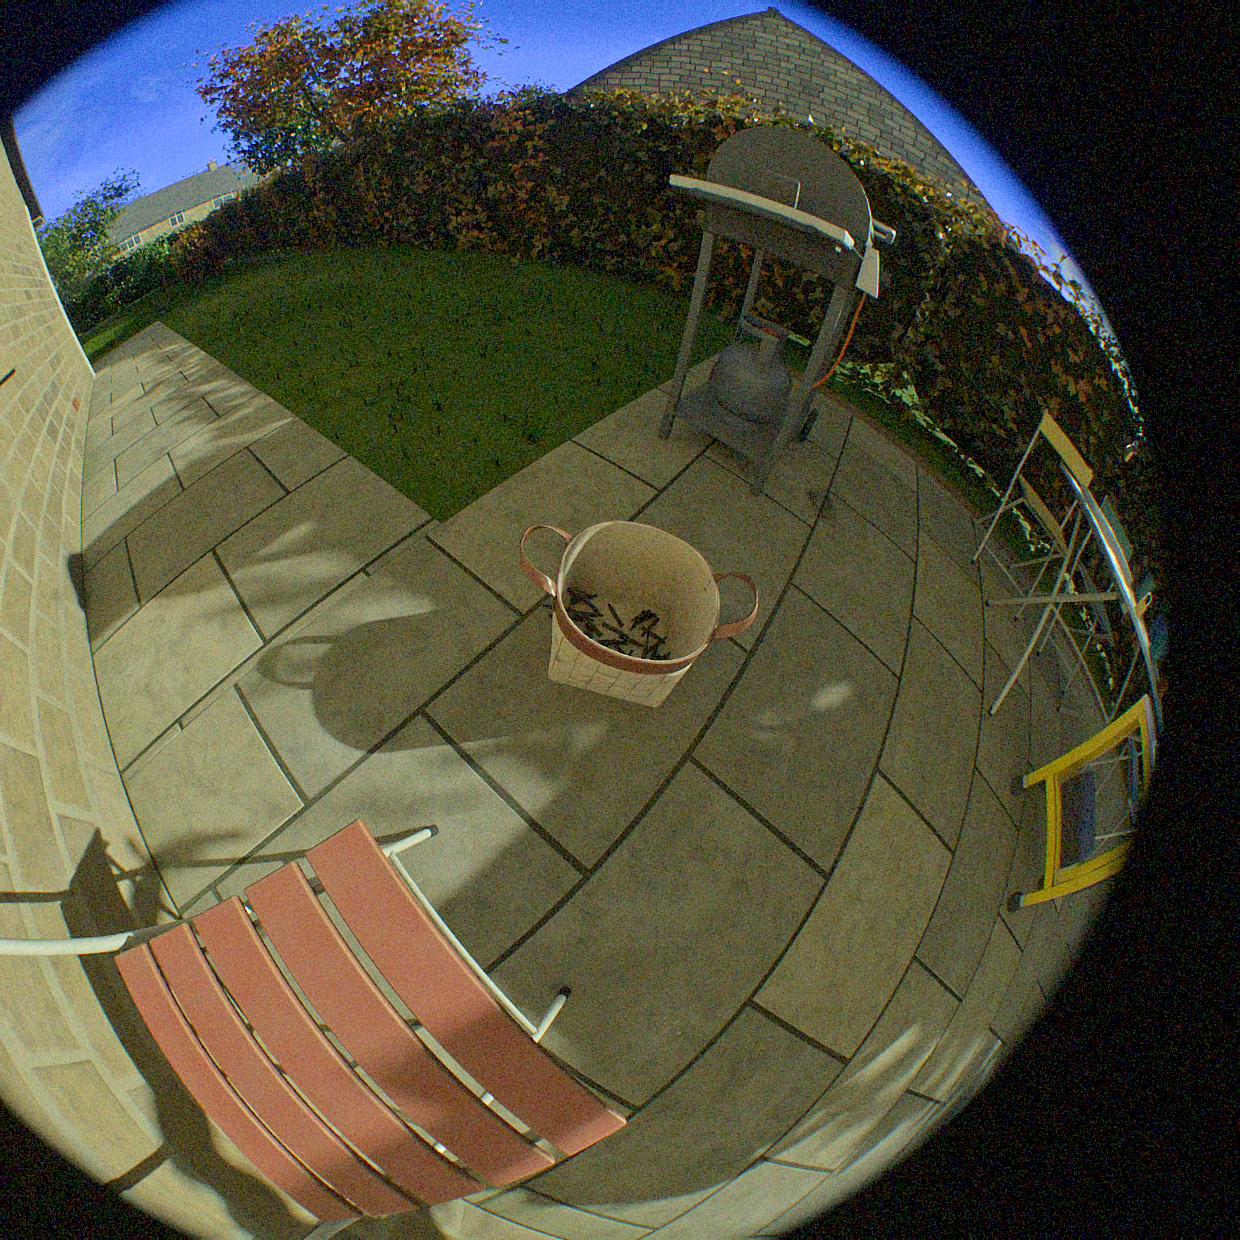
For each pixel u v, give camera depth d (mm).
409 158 2660
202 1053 163
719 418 1163
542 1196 212
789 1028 385
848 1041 305
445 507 1125
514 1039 198
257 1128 120
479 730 795
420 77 3809
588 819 692
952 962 289
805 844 606
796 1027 381
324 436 1372
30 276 1086
